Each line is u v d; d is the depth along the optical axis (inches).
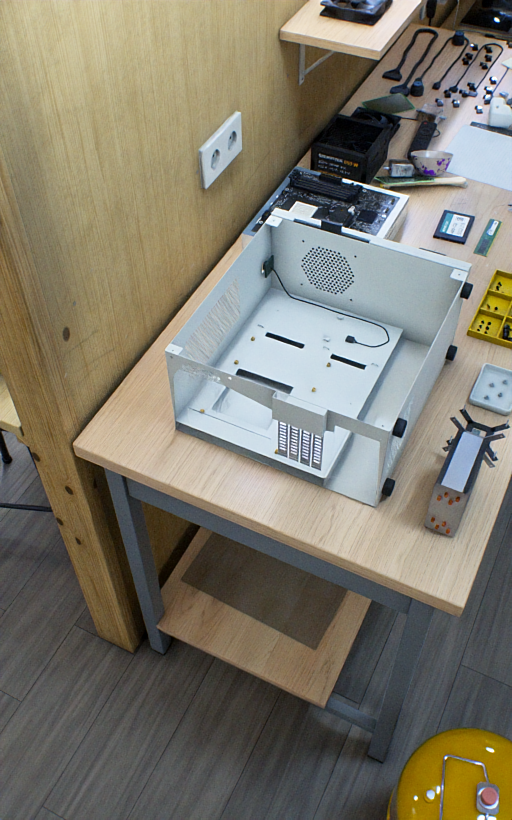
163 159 55.05
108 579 70.68
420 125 79.69
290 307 62.91
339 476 53.46
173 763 75.15
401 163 73.98
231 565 80.61
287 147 74.82
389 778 73.97
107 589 72.54
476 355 60.56
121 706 78.68
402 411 47.98
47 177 44.33
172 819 72.04
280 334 60.99
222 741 76.37
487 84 86.51
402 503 52.11
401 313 60.07
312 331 61.14
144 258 57.23
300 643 75.18
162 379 59.51
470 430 55.81
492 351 60.80
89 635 83.51
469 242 69.25
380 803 72.61
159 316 62.43
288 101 71.42
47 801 73.19
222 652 74.74
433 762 58.02
